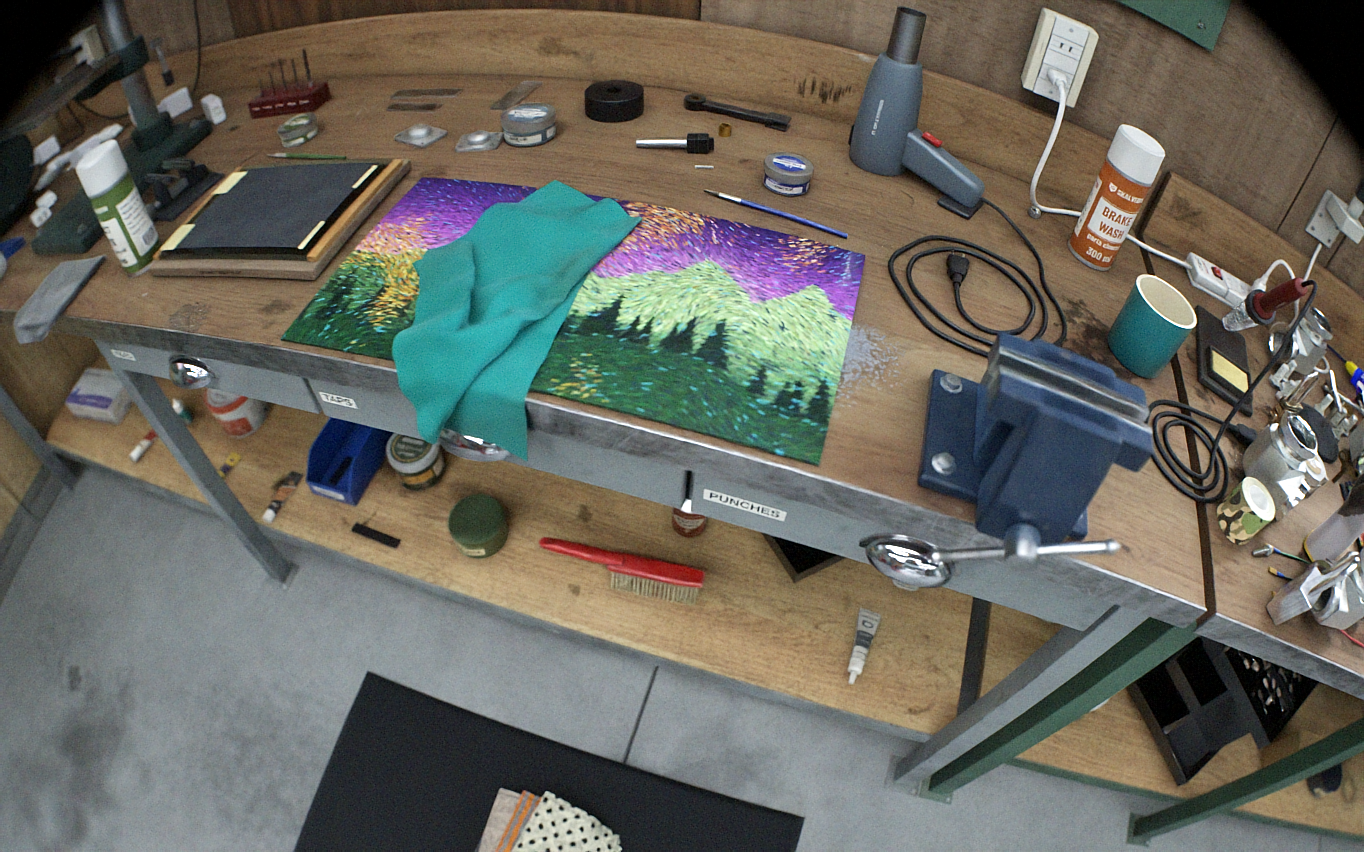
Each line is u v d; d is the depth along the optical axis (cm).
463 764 132.8
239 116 92.8
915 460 59.4
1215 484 60.1
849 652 124.6
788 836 128.8
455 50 89.6
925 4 67.6
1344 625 50.5
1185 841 126.2
